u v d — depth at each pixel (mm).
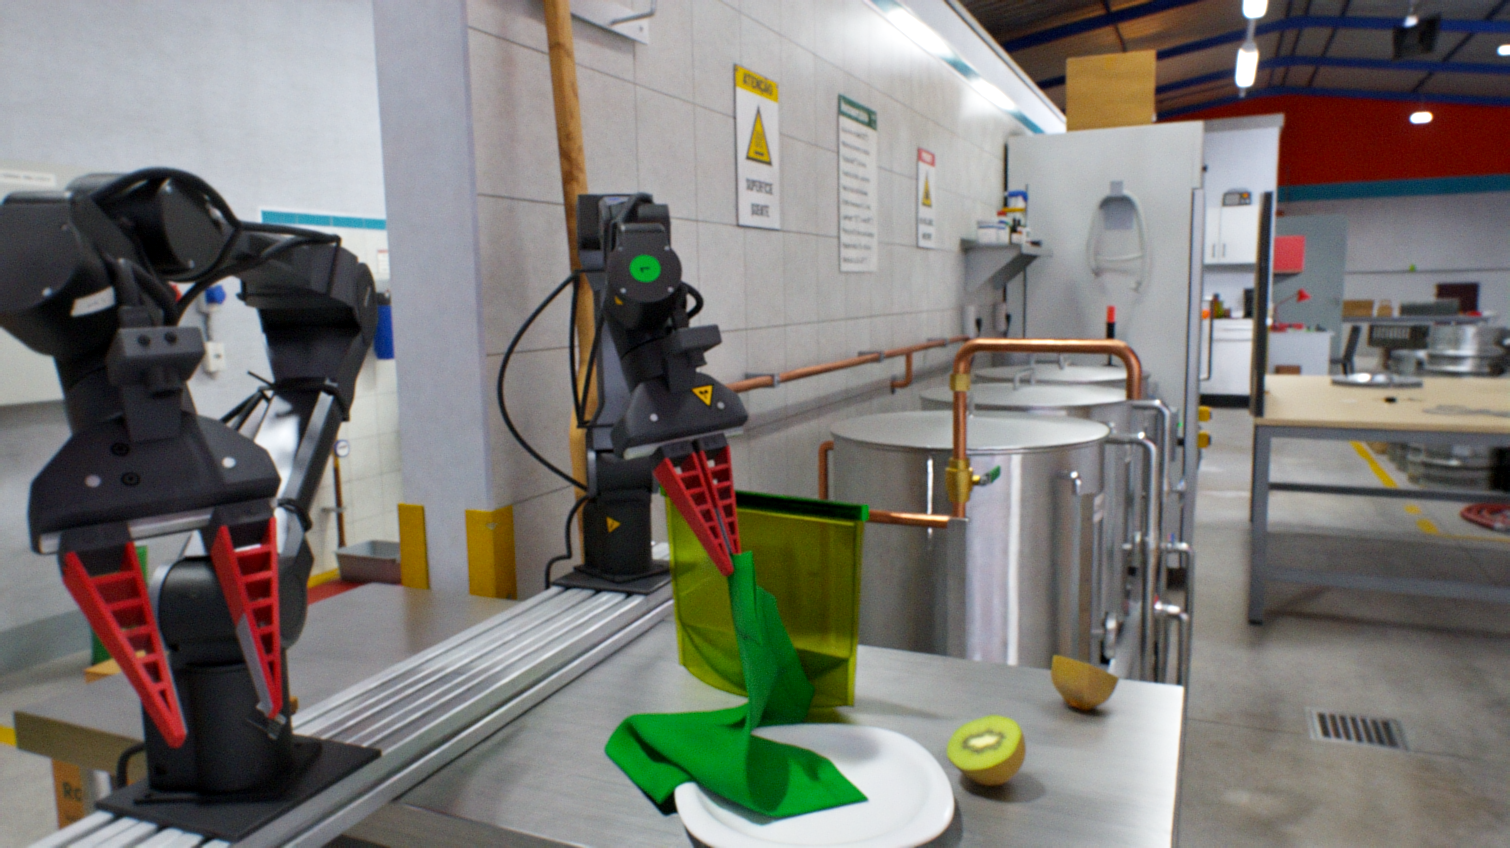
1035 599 1727
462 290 1291
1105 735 855
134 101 3902
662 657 1058
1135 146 4109
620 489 1180
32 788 2721
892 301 2918
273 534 538
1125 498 2405
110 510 498
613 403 1177
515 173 1338
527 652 967
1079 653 1734
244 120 4342
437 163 1282
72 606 3755
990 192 4111
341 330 854
